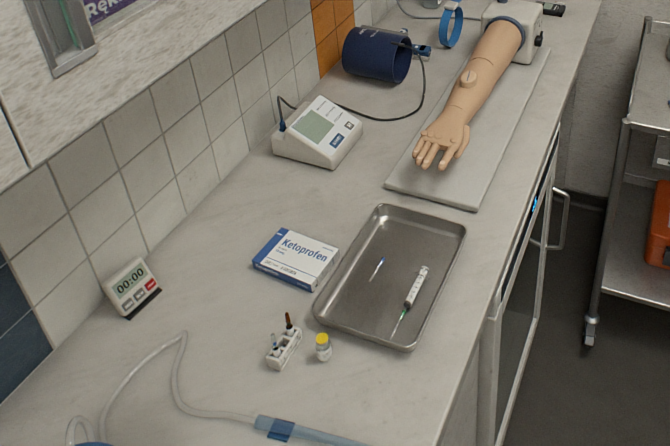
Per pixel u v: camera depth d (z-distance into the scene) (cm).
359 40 157.4
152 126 109.3
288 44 145.2
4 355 90.0
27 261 90.8
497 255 114.1
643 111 159.5
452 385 93.4
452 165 131.8
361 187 129.0
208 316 103.4
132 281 103.5
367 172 132.9
